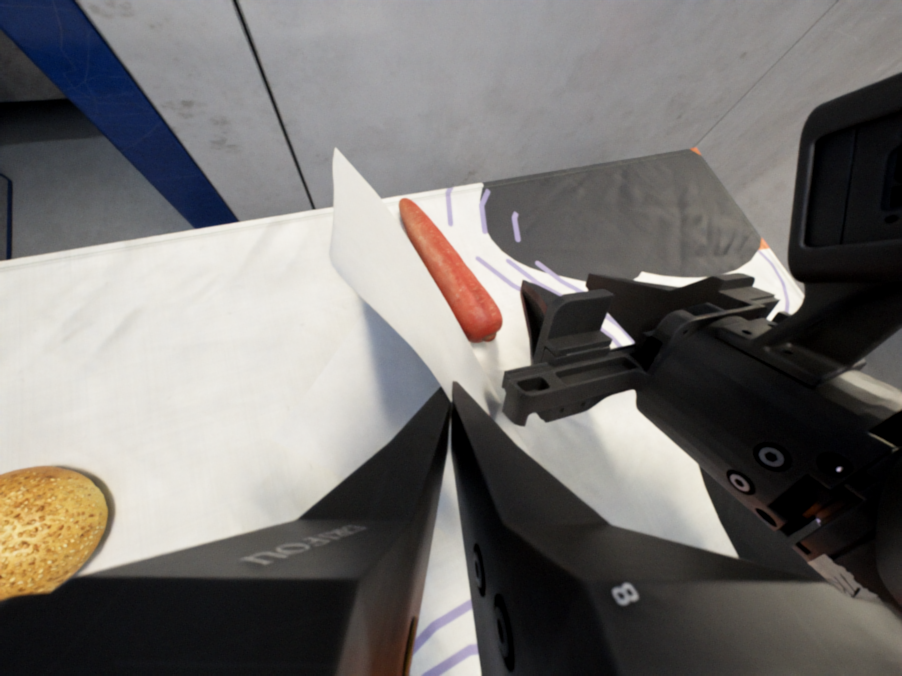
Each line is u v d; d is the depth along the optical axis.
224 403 0.219
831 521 0.080
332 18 0.260
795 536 0.261
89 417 0.203
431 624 0.199
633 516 0.243
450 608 0.203
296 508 0.207
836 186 0.075
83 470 0.194
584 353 0.126
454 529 0.218
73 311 0.222
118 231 1.140
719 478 0.109
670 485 0.257
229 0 0.230
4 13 0.200
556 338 0.126
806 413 0.088
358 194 0.161
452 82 0.344
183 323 0.232
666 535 0.243
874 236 0.071
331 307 0.256
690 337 0.116
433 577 0.207
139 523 0.190
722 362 0.106
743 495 0.101
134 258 0.242
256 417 0.220
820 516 0.092
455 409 0.081
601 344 0.127
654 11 0.352
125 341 0.221
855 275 0.076
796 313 0.091
